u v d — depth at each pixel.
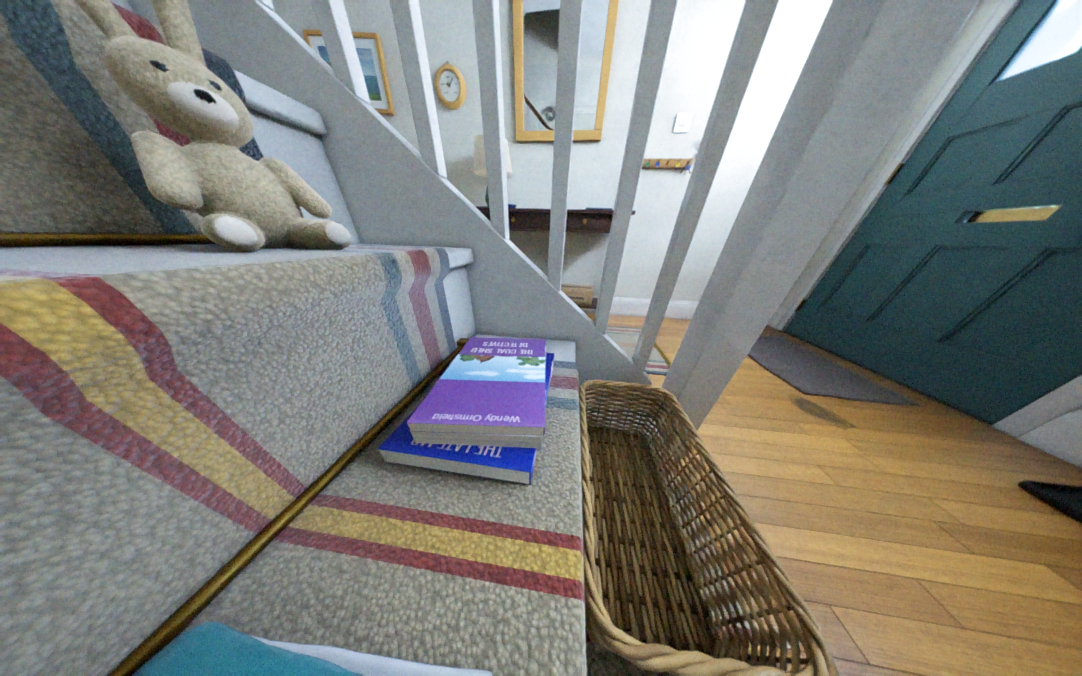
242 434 0.147
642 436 0.489
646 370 1.106
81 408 0.096
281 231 0.218
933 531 0.515
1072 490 0.607
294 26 1.257
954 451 0.722
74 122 0.185
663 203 1.475
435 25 1.189
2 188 0.164
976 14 0.960
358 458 0.225
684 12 1.068
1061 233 0.750
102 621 0.106
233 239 0.169
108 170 0.200
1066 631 0.385
